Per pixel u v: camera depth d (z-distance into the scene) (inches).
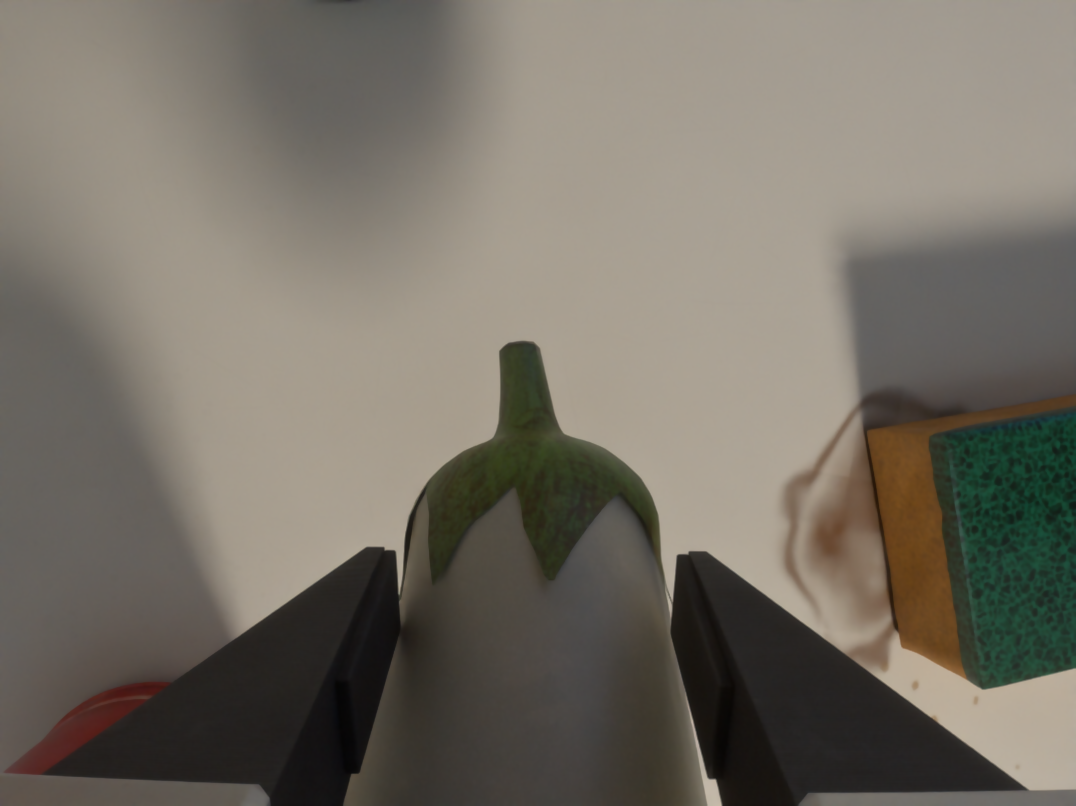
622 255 10.11
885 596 10.26
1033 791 2.60
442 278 9.93
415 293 9.90
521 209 10.03
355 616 4.07
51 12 9.62
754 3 10.32
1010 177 10.55
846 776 2.88
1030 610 8.48
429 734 4.19
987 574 8.45
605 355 10.07
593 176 10.10
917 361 10.39
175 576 9.61
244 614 9.66
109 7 9.68
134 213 9.66
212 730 3.10
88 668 9.50
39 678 9.45
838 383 10.30
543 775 3.92
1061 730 10.45
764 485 10.19
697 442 10.14
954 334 10.44
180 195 9.70
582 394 10.04
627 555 5.02
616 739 4.15
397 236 9.90
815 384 10.27
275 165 9.80
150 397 9.63
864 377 10.33
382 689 4.43
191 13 9.76
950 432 8.54
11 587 9.45
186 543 9.62
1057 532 8.51
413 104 9.95
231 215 9.75
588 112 10.12
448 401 9.91
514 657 4.37
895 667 10.28
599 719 4.19
